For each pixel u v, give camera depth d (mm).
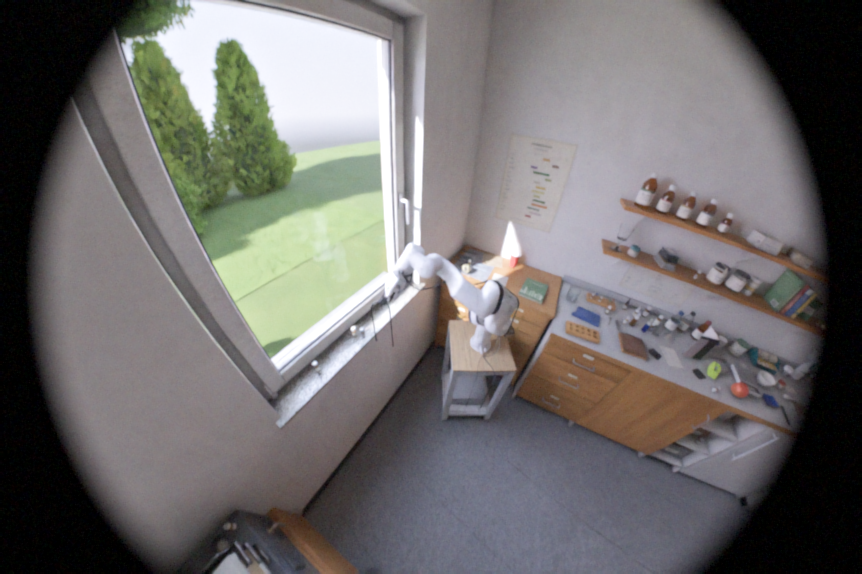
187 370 477
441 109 1029
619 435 1407
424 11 697
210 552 553
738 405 868
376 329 1192
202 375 513
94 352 305
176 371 454
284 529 828
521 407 1795
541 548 1069
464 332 1465
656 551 968
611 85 1000
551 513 1213
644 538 1036
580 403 1459
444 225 1531
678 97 866
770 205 821
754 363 1044
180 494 506
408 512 1228
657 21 754
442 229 1526
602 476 1359
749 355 1101
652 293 1385
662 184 1091
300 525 955
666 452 1338
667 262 1156
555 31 994
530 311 1447
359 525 1154
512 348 1691
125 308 341
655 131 995
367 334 1162
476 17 966
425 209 1243
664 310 1389
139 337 372
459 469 1437
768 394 890
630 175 1163
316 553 788
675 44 764
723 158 871
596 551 1025
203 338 496
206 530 604
